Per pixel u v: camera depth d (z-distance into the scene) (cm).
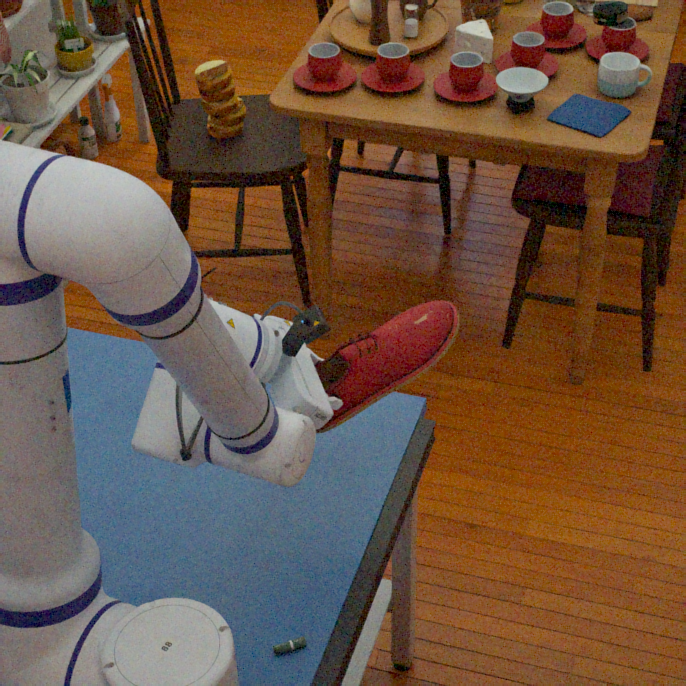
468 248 397.8
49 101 385.9
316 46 320.1
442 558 304.8
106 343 250.9
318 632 197.9
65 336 145.6
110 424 233.7
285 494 219.8
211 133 362.6
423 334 203.3
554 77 322.4
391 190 422.9
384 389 204.7
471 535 310.0
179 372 153.6
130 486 221.9
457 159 436.2
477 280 385.5
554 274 387.3
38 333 140.7
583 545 307.0
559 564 302.7
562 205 333.7
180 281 137.1
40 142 373.8
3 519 152.0
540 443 333.1
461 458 329.6
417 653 284.5
